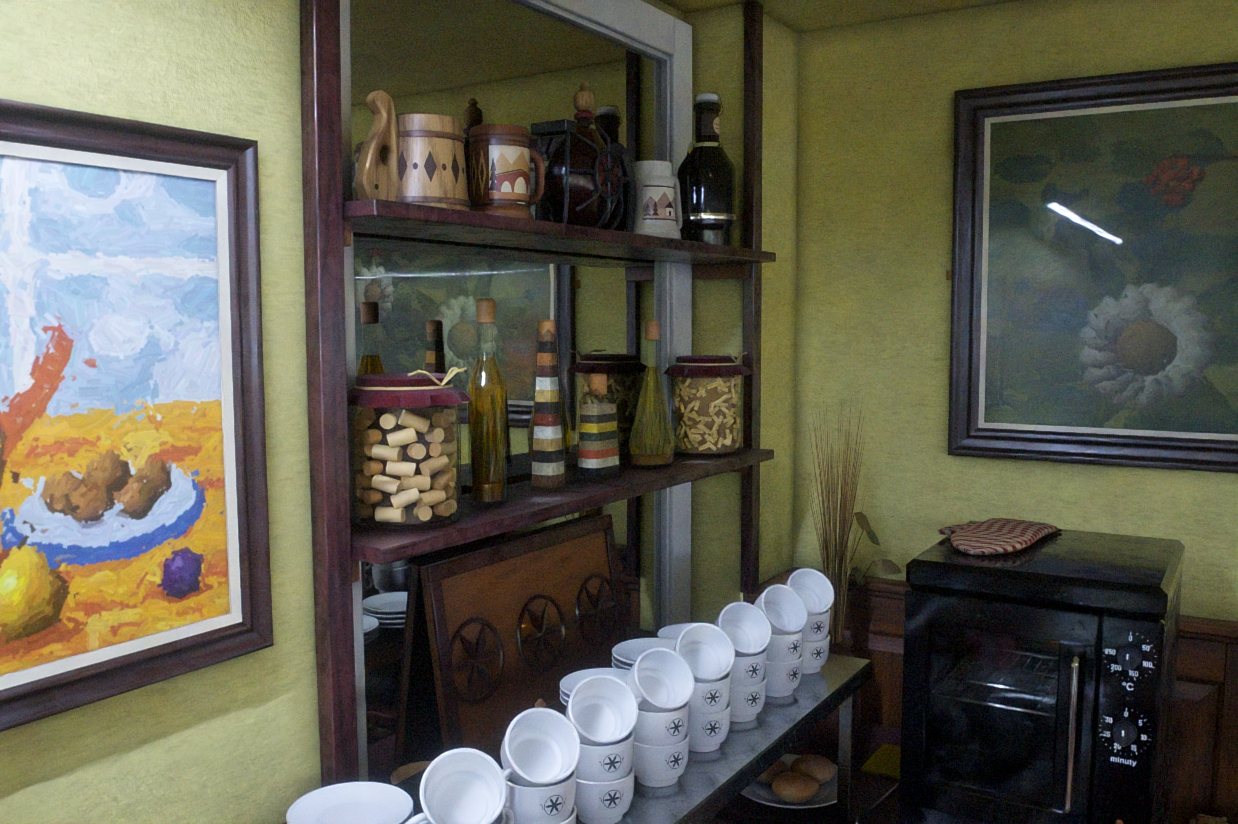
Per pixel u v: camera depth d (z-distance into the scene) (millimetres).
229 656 1206
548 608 1962
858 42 2512
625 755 1252
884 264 2521
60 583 1044
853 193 2549
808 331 2640
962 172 2385
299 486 1318
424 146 1442
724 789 1378
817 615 1791
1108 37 2213
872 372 2558
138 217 1100
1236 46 2084
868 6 2361
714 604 2503
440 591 1724
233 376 1206
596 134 1837
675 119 2320
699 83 2419
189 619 1176
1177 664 2207
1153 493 2237
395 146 1438
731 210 2209
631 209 1985
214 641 1199
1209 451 2158
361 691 1582
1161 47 2160
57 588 1041
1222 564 2173
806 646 1793
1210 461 2155
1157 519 2236
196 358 1170
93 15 1054
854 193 2547
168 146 1120
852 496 2356
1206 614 2196
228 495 1210
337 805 1226
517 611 1896
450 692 1719
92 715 1089
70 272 1039
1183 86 2130
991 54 2348
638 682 1345
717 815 2105
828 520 2387
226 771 1238
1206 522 2184
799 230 2632
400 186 1444
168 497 1147
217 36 1182
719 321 2439
